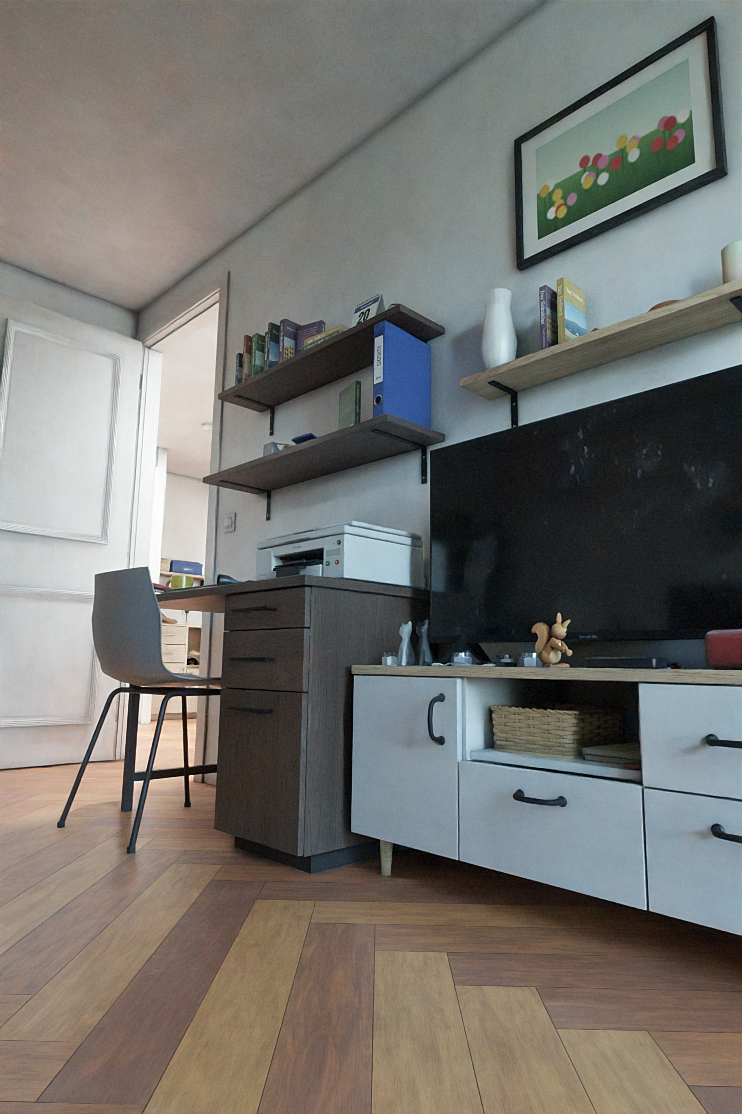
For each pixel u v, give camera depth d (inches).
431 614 76.07
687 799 46.64
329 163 114.49
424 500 90.57
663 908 46.89
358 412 90.62
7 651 132.43
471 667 60.83
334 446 91.79
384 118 104.91
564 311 72.12
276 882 65.57
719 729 45.74
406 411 86.76
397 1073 35.08
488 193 89.07
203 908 58.31
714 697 46.20
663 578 58.14
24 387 139.74
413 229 98.52
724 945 52.11
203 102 102.43
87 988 43.73
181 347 168.02
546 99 84.15
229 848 77.40
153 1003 41.92
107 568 147.93
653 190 71.90
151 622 81.02
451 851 60.00
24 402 139.43
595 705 70.14
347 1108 32.26
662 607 57.90
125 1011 40.91
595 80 79.37
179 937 52.07
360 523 77.26
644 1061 36.49
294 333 109.01
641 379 70.86
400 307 85.61
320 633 71.47
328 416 107.32
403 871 69.70
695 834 46.01
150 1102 32.48
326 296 111.51
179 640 256.73
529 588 67.44
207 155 113.10
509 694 66.44
